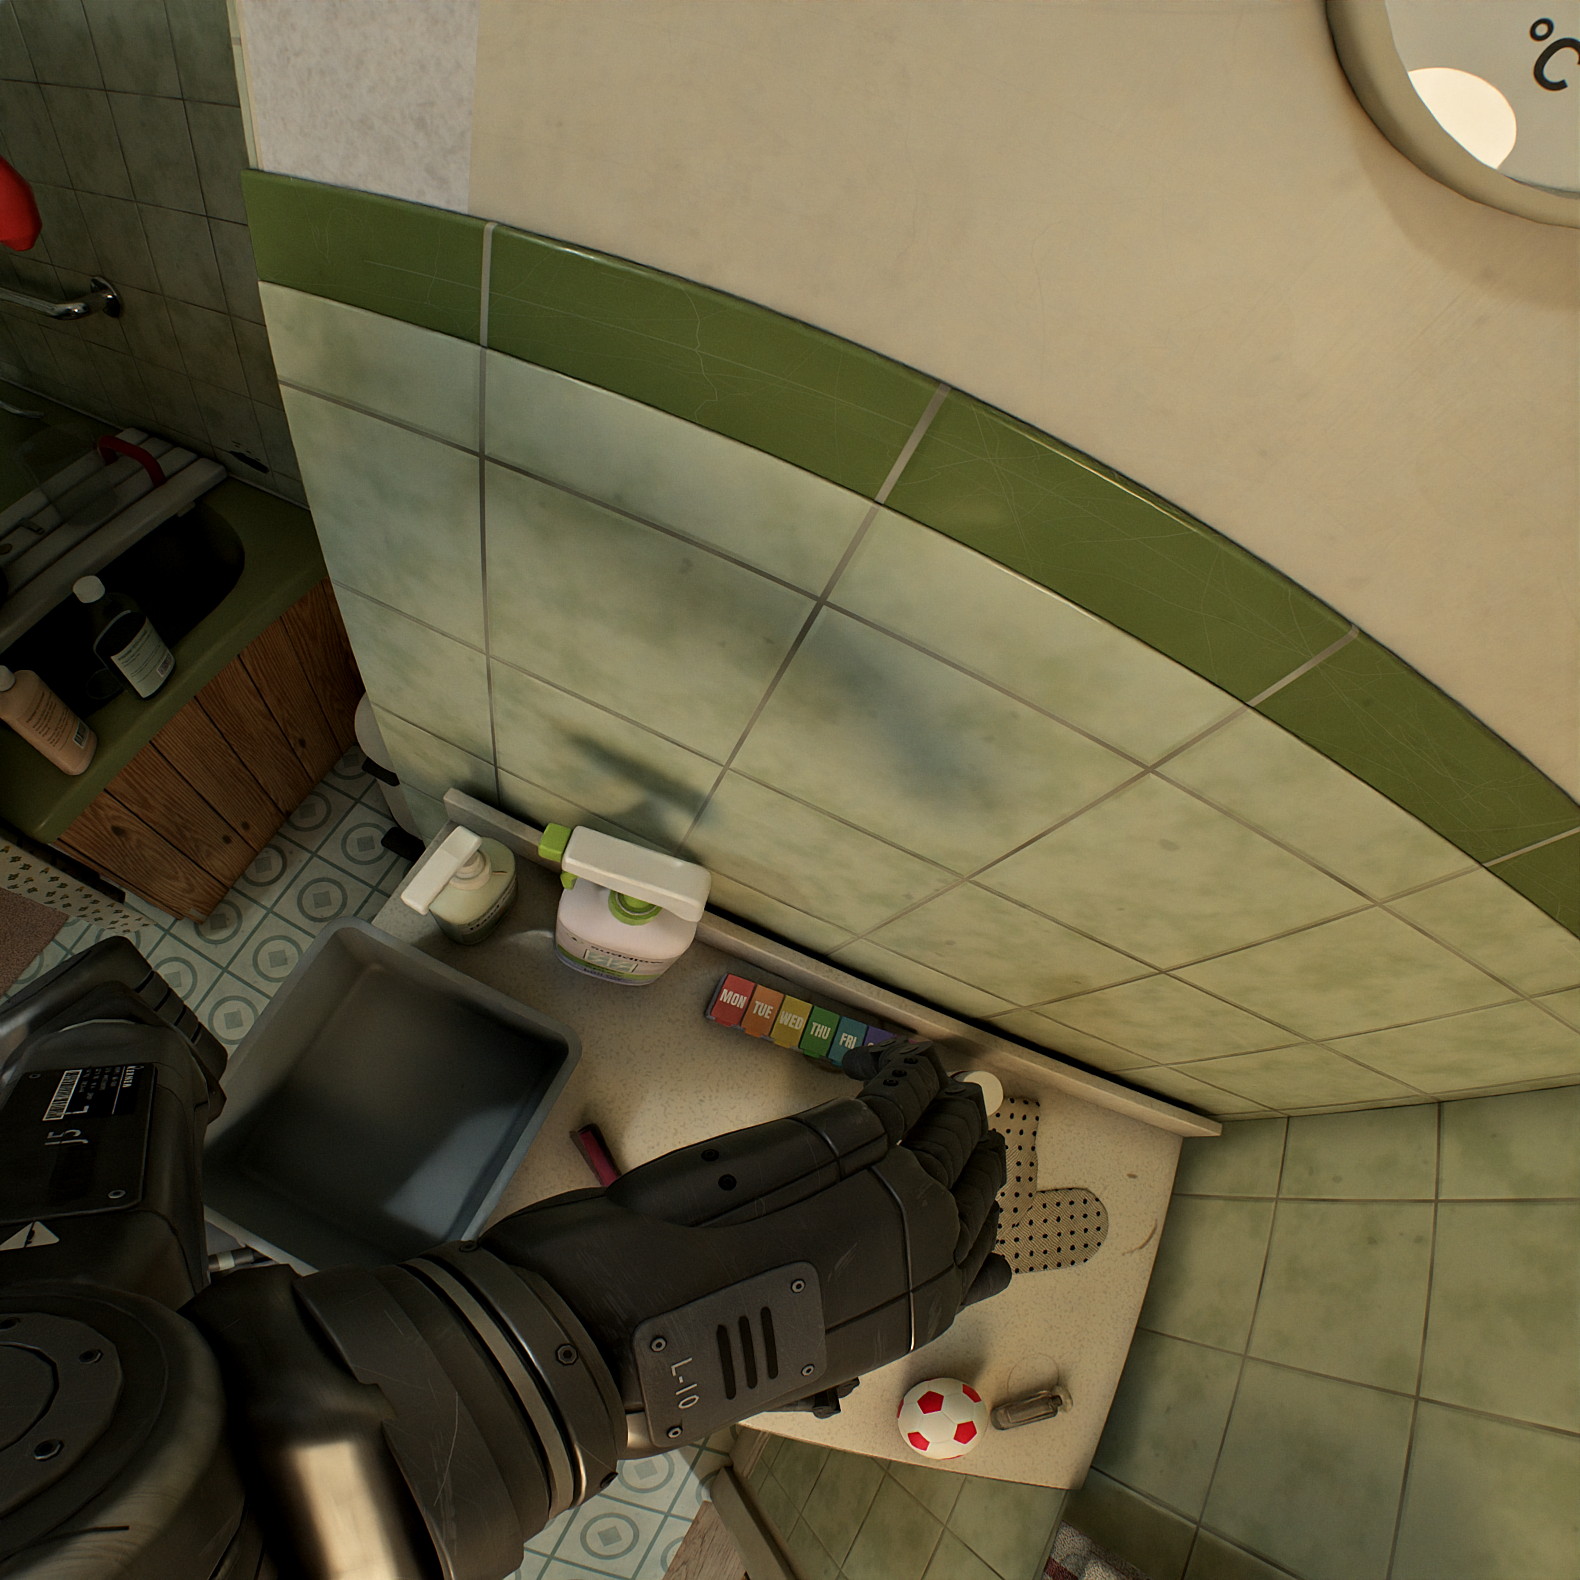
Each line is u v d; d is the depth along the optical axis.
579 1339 0.098
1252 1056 0.456
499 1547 0.066
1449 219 0.096
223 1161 0.409
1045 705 0.269
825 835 0.422
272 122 0.168
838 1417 0.430
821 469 0.222
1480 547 0.147
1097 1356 0.487
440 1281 0.101
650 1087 0.542
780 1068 0.574
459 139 0.163
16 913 1.069
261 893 1.244
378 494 0.315
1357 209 0.104
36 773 0.739
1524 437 0.121
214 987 1.134
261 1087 0.432
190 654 0.880
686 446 0.233
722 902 0.579
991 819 0.344
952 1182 0.156
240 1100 0.409
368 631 0.434
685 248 0.177
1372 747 0.212
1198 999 0.414
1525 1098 0.341
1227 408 0.156
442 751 0.550
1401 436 0.138
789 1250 0.125
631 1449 0.100
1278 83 0.092
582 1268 0.111
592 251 0.183
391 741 0.580
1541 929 0.234
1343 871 0.267
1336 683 0.201
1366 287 0.116
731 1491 0.838
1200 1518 0.335
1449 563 0.156
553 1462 0.080
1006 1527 0.459
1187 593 0.202
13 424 1.070
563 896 0.463
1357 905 0.280
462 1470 0.069
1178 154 0.112
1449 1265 0.321
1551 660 0.158
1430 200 0.095
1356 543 0.167
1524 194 0.077
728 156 0.150
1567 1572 0.158
